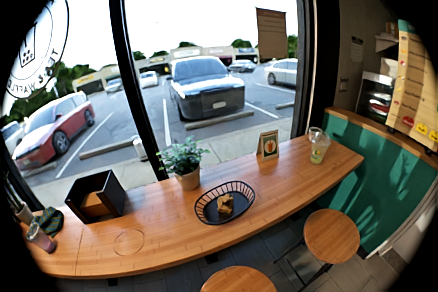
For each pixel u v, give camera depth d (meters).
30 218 0.356
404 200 0.521
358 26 0.822
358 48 0.923
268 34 0.695
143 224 0.481
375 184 0.741
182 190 0.629
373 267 0.678
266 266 0.987
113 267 0.324
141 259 0.364
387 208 0.643
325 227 0.634
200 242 0.423
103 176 0.543
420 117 0.414
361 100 1.118
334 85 0.982
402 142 0.527
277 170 0.687
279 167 0.704
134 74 0.556
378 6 0.808
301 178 0.621
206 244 0.416
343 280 0.711
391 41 0.832
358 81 1.109
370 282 0.580
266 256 1.062
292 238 1.164
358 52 0.943
